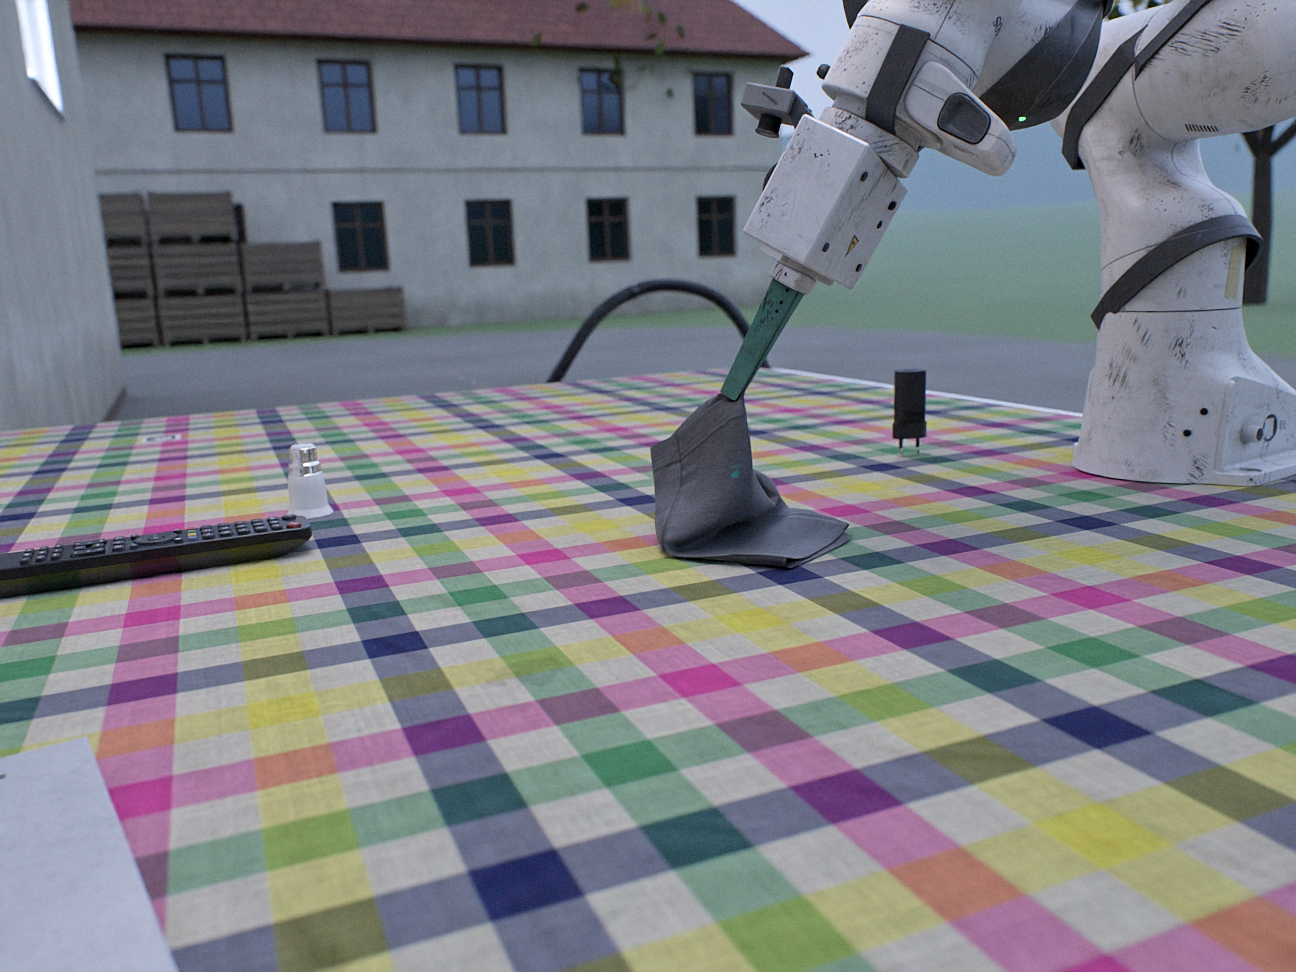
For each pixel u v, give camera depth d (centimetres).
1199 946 29.7
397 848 36.5
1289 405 89.9
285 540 74.3
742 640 55.0
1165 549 67.9
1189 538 70.2
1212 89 78.1
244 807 39.8
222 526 75.4
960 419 123.3
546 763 42.3
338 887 34.3
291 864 35.8
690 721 45.6
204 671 53.8
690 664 52.0
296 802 40.0
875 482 91.4
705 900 32.8
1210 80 77.8
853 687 48.4
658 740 43.9
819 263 66.3
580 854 35.6
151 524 87.2
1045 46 70.2
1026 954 29.7
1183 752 40.9
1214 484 85.3
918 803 38.0
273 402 829.7
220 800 40.4
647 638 55.9
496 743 44.3
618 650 54.3
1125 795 37.9
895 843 35.5
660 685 49.6
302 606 63.8
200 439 133.0
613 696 48.6
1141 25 83.8
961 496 84.9
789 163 64.0
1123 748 41.5
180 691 51.3
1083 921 31.0
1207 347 84.8
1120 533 72.1
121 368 906.8
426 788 40.7
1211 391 84.4
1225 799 37.4
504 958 30.4
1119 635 53.4
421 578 68.6
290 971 30.3
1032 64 70.8
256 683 51.9
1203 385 84.6
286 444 126.1
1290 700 45.1
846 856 34.9
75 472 113.2
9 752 45.4
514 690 49.7
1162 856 34.1
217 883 34.8
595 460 107.3
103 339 769.7
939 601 59.7
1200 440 85.0
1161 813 36.6
